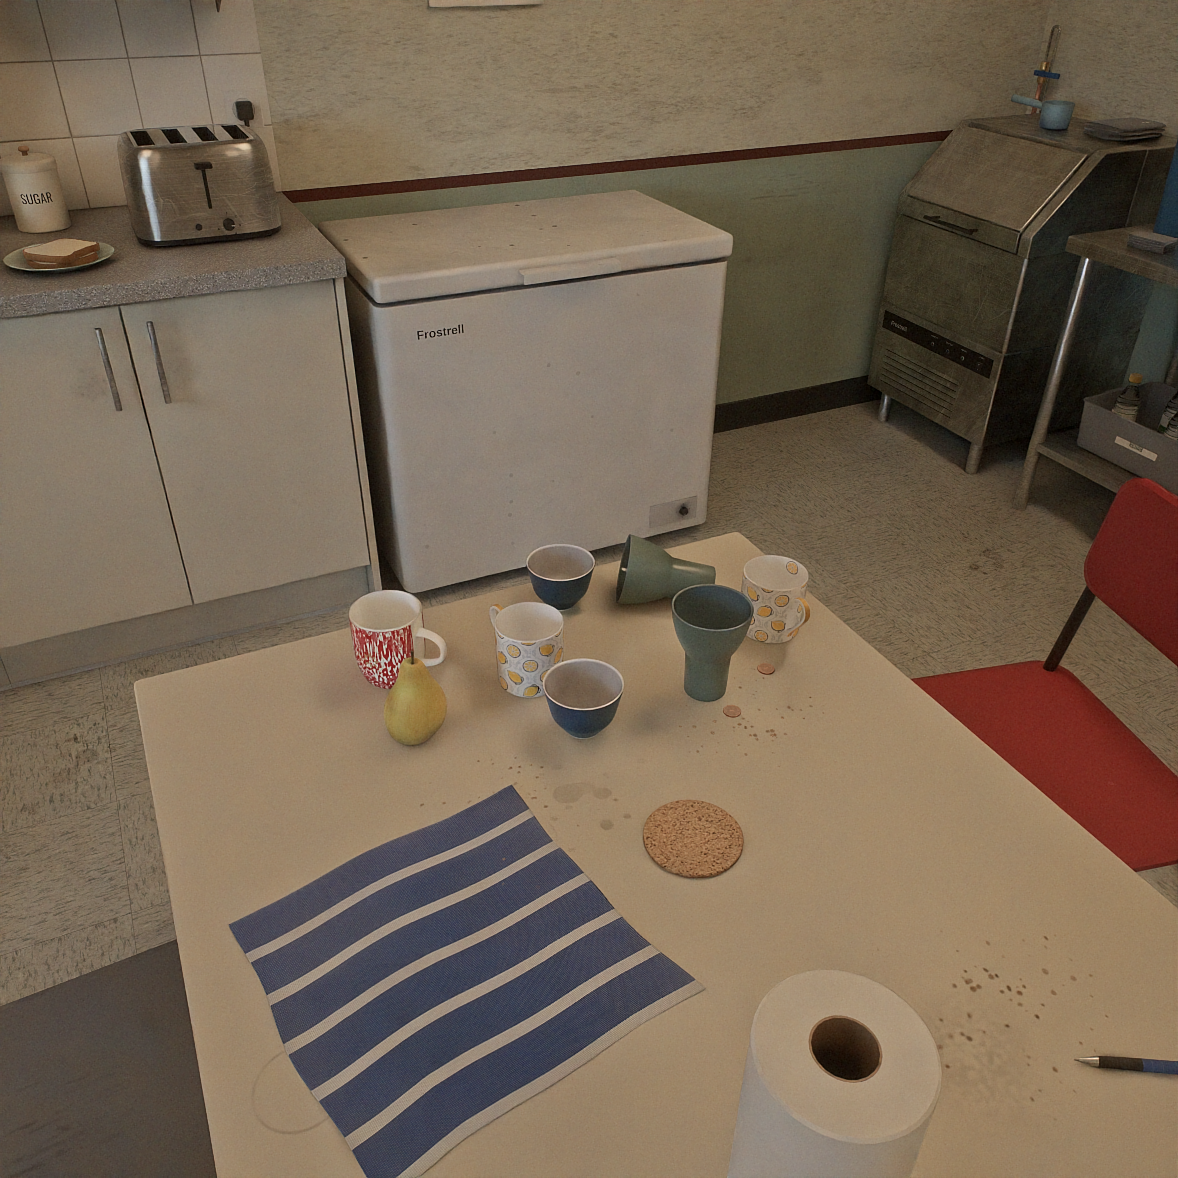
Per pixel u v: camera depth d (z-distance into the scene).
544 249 2.371
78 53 2.237
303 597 2.580
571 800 1.069
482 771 1.104
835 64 3.039
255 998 0.874
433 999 0.874
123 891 1.888
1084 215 2.876
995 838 1.032
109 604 2.298
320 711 1.183
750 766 1.114
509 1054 0.833
